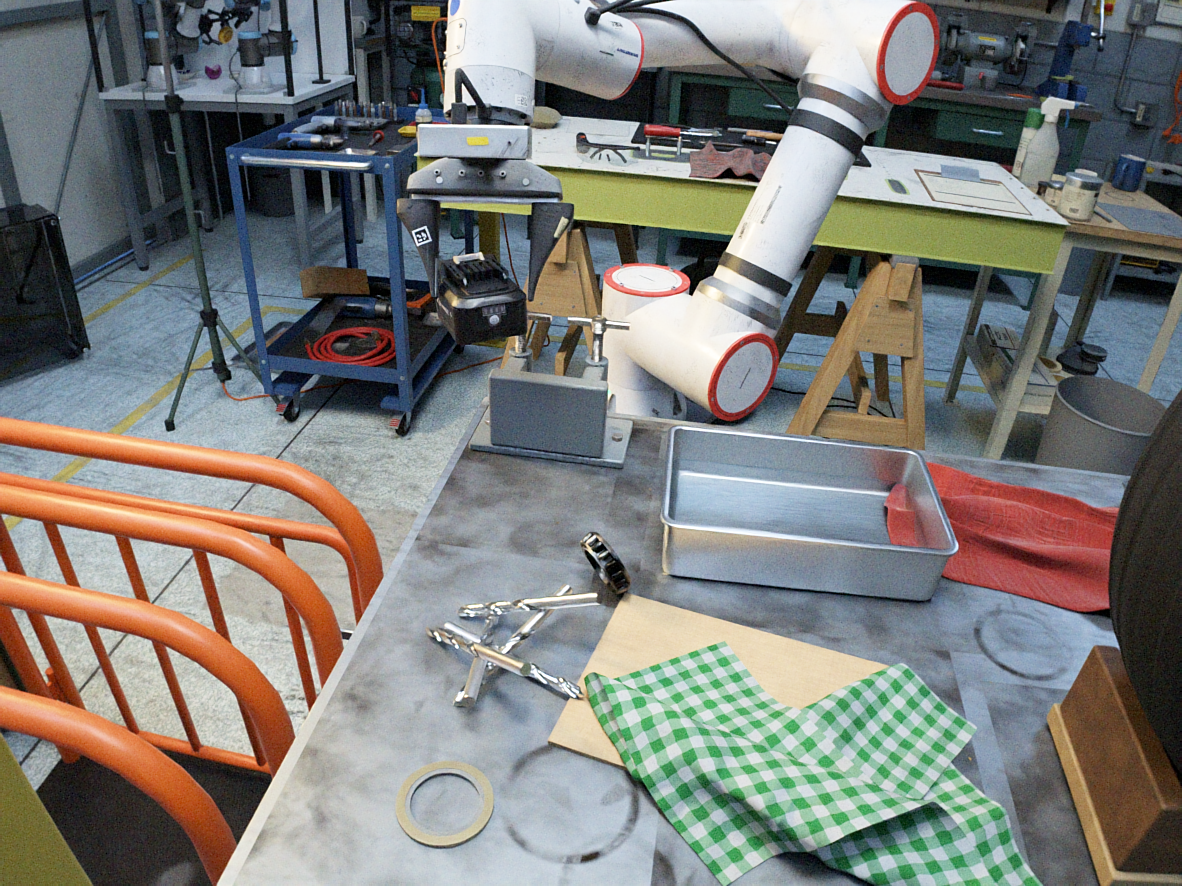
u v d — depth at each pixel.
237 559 0.830
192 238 2.189
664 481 0.745
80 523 0.844
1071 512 0.826
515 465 0.870
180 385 2.325
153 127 3.467
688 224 1.877
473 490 0.828
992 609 0.711
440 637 0.641
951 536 0.694
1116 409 2.084
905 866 0.476
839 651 0.661
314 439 2.352
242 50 2.927
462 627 0.664
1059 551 0.744
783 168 0.948
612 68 0.754
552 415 0.851
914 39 0.896
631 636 0.660
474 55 0.668
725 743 0.538
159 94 2.992
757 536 0.686
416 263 3.614
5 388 2.507
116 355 2.738
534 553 0.749
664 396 1.135
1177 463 0.405
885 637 0.677
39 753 1.389
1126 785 0.477
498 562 0.736
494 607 0.659
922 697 0.608
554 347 2.952
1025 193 1.935
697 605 0.701
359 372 2.256
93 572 1.814
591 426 0.851
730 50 0.959
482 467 0.863
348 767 0.543
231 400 2.516
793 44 0.965
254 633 1.695
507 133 0.638
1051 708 0.594
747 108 3.330
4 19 2.632
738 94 3.306
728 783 0.506
